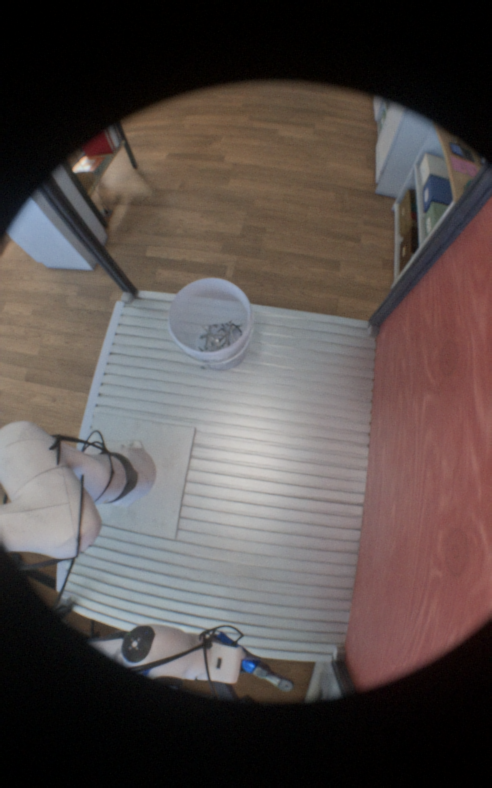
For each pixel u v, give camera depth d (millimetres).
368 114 2334
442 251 493
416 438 527
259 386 818
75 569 680
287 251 1910
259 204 1998
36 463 380
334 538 735
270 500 740
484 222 375
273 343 836
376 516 649
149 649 348
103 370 806
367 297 1851
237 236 1927
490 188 338
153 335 831
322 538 724
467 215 405
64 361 1698
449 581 350
